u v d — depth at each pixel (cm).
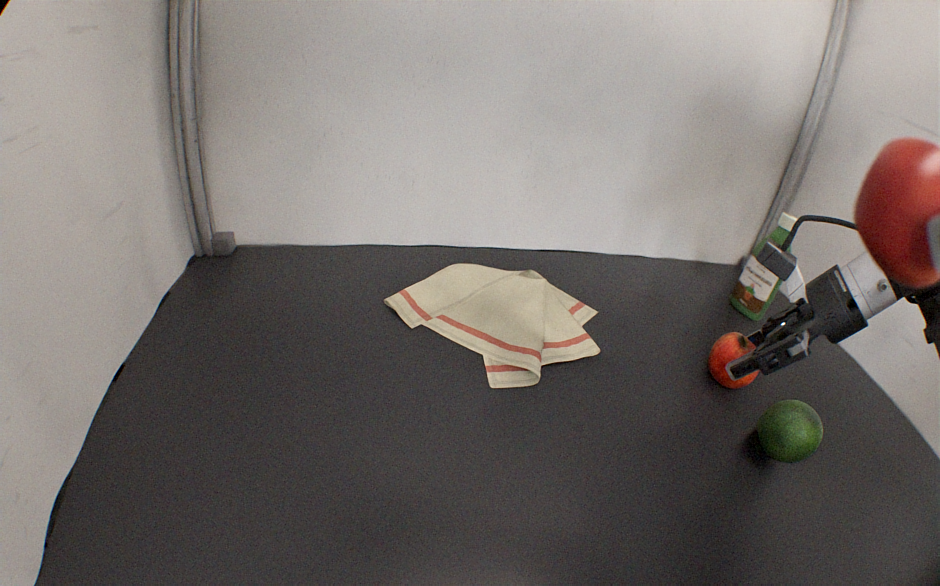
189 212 41.3
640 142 54.3
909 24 28.4
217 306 37.9
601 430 33.3
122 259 27.7
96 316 23.8
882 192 9.2
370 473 26.3
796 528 24.6
